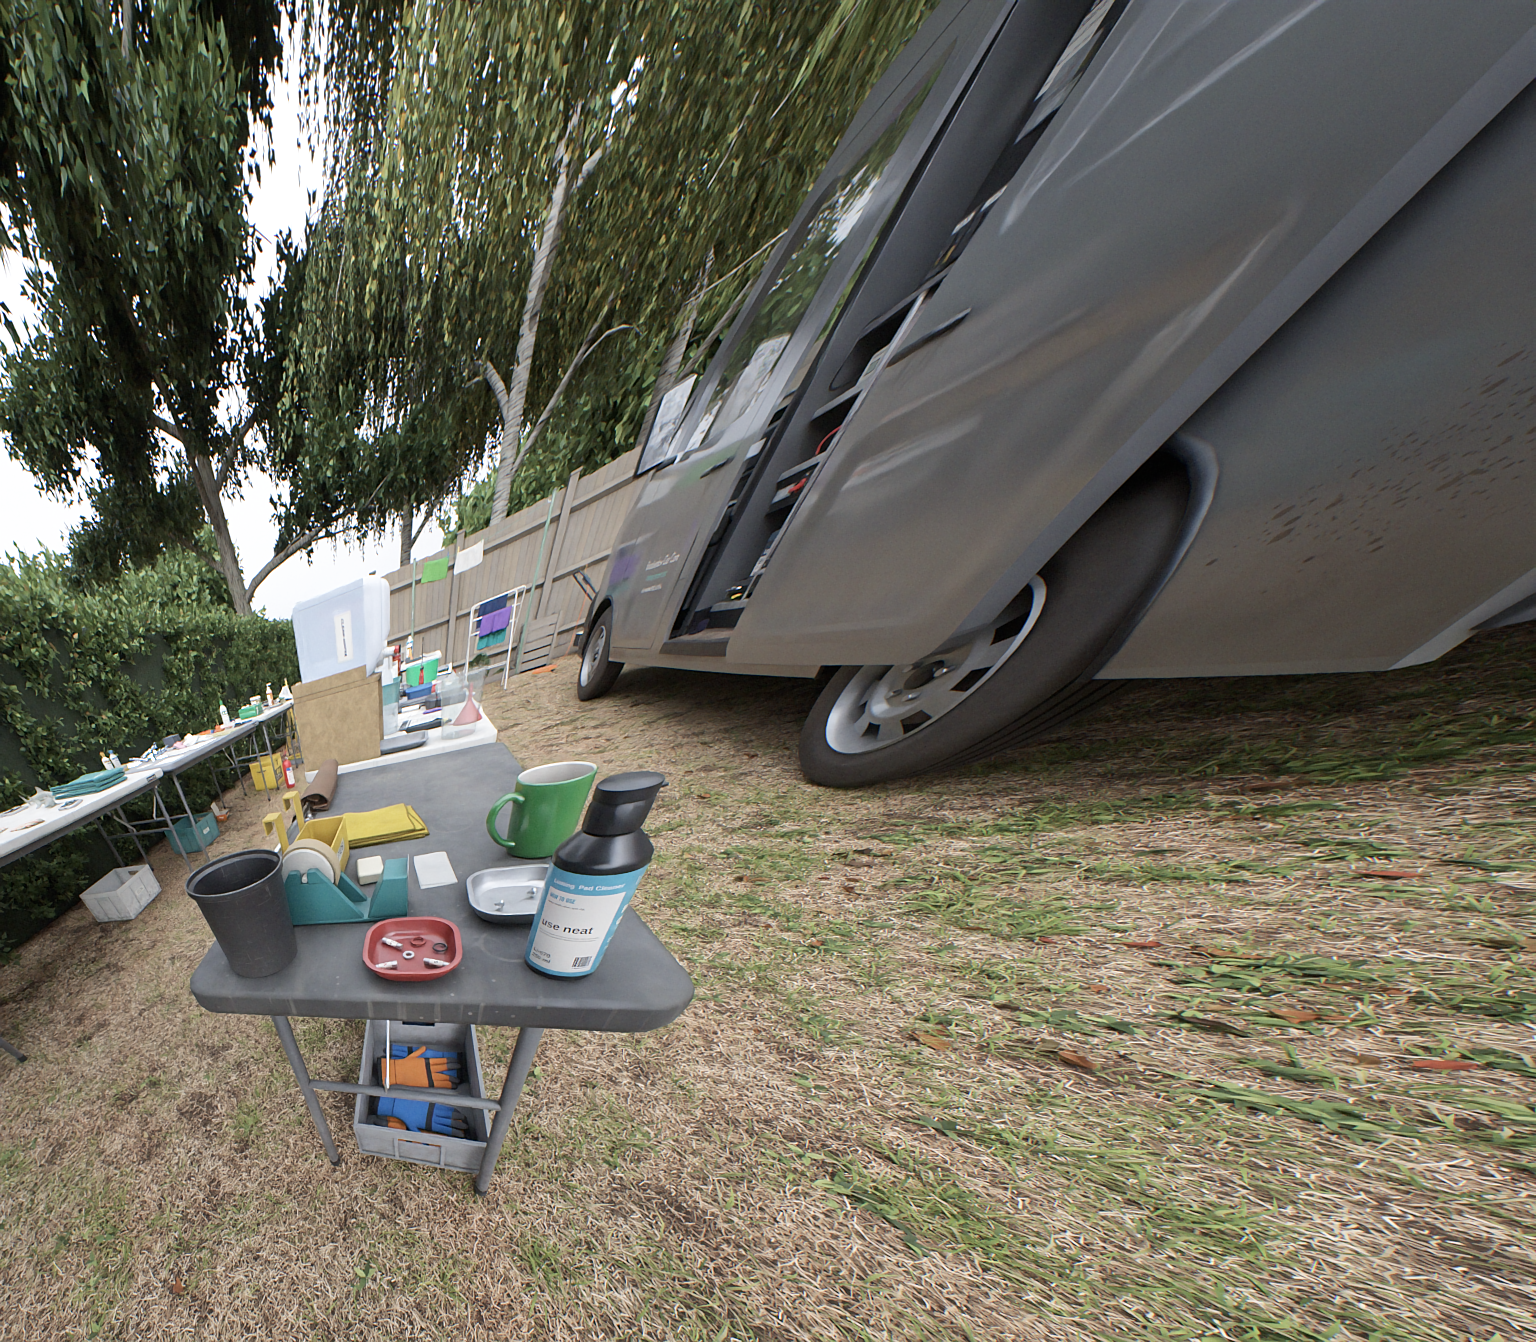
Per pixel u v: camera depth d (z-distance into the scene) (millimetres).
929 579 1488
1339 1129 783
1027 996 960
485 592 6503
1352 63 1176
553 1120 914
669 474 3037
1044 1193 741
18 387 7649
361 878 527
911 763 1529
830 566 1764
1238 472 1166
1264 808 1248
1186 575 1184
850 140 2442
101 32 4331
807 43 4806
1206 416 1216
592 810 247
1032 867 1233
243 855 417
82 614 2889
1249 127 1250
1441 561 1013
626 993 299
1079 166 1479
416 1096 611
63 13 4377
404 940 410
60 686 2679
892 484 1638
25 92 4946
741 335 2794
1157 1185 740
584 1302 680
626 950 333
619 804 235
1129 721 1643
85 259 5637
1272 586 1112
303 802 864
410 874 529
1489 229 1063
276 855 388
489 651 6918
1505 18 1072
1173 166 1323
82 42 4450
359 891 480
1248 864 1136
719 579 2649
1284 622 1102
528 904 411
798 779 1866
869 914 1212
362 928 450
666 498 3000
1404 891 1045
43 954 2267
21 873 2287
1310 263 1136
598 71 4797
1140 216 1336
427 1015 351
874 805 1598
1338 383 1115
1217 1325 648
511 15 4125
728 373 18089
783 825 1609
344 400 6641
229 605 26140
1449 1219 715
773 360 19251
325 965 409
